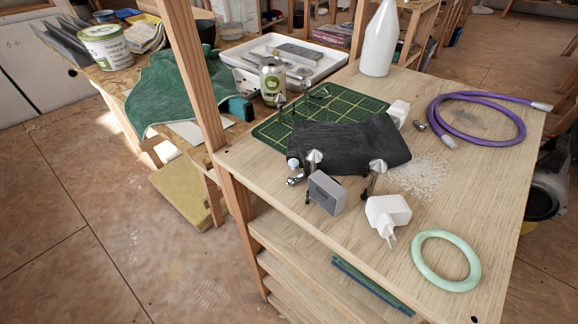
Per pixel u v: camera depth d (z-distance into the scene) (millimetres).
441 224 336
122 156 1701
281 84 607
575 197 1389
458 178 393
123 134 1873
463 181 388
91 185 1522
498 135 465
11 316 1027
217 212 1172
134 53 933
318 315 626
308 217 348
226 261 1172
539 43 2955
